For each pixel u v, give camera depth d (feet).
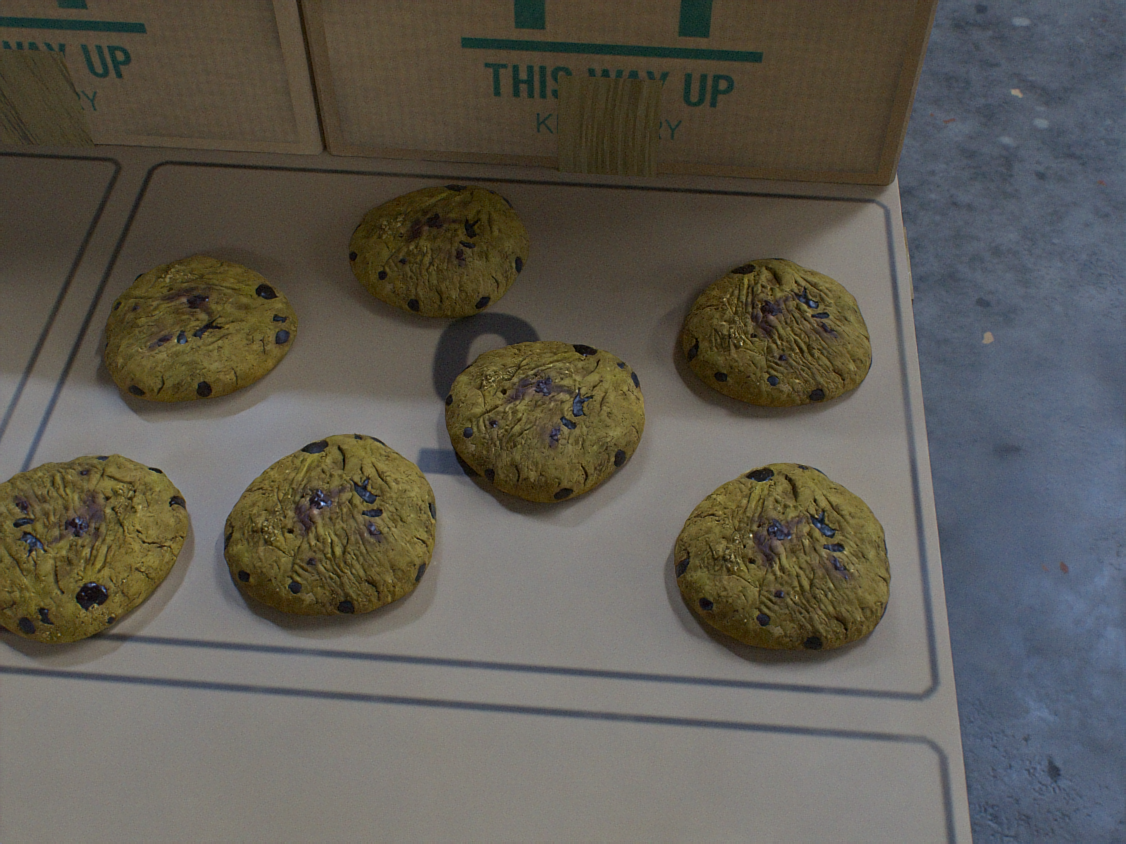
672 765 1.561
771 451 1.855
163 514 1.728
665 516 1.785
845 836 1.506
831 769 1.557
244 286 1.978
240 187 2.205
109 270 2.082
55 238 2.128
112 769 1.557
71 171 2.231
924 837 1.505
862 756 1.568
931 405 3.347
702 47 2.015
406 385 1.932
